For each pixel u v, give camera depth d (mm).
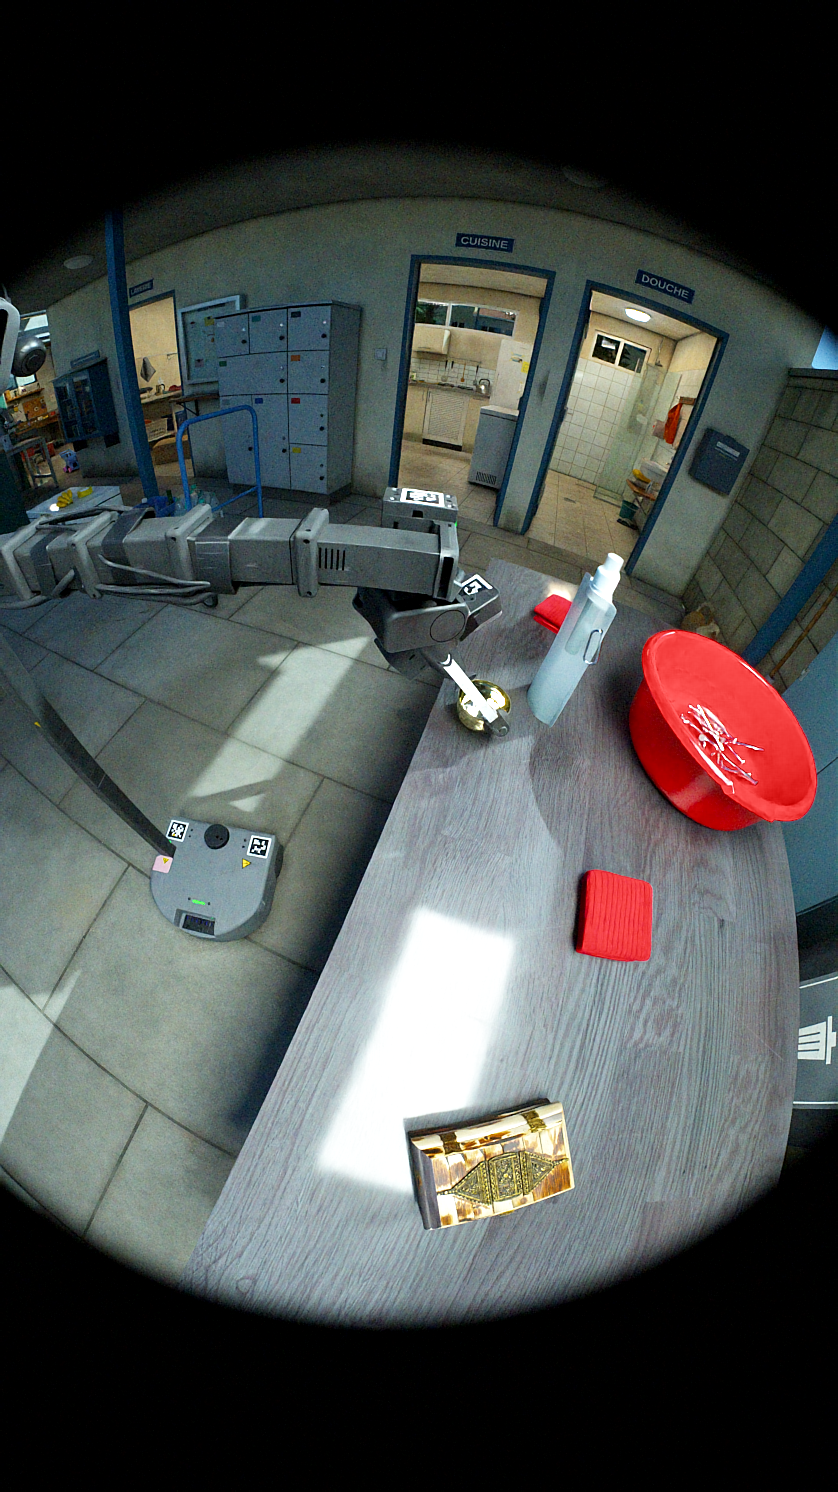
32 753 1259
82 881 1003
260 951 977
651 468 2580
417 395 4222
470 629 389
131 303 1899
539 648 714
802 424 1046
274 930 1020
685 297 1053
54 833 1080
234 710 1497
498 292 3070
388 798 1324
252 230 1368
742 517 1768
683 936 391
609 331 2963
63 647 1660
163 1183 503
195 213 1024
